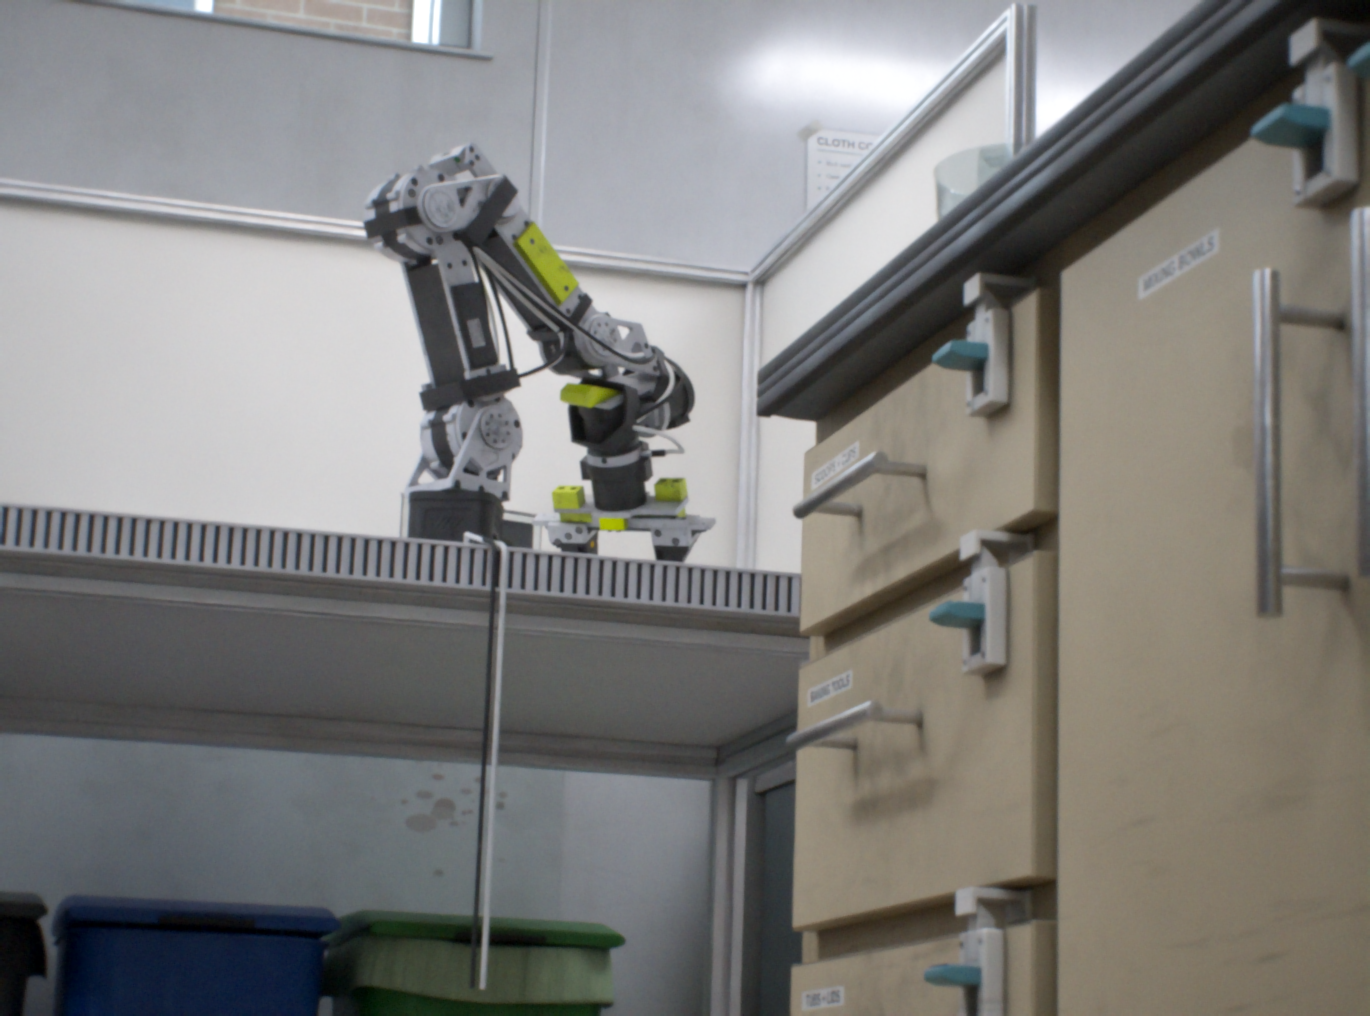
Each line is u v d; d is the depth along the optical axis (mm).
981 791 1785
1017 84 3023
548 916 4295
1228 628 1482
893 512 1989
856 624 2102
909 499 1961
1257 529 1363
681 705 3448
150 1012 3697
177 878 4159
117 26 4396
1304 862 1383
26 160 4316
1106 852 1600
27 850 4111
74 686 3458
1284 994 1391
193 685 3424
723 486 3898
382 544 2717
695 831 4387
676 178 4597
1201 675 1506
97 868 4132
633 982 4314
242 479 3729
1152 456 1590
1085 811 1632
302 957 3766
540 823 4320
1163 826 1534
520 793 4321
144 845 4156
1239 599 1473
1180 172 1637
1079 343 1703
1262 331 1382
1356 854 1337
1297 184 1426
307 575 2690
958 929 1854
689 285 3945
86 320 3718
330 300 3808
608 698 3416
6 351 3684
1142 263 1628
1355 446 1281
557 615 2796
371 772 4266
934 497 1914
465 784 4301
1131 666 1590
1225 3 1491
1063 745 1670
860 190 3565
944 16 4786
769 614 2800
